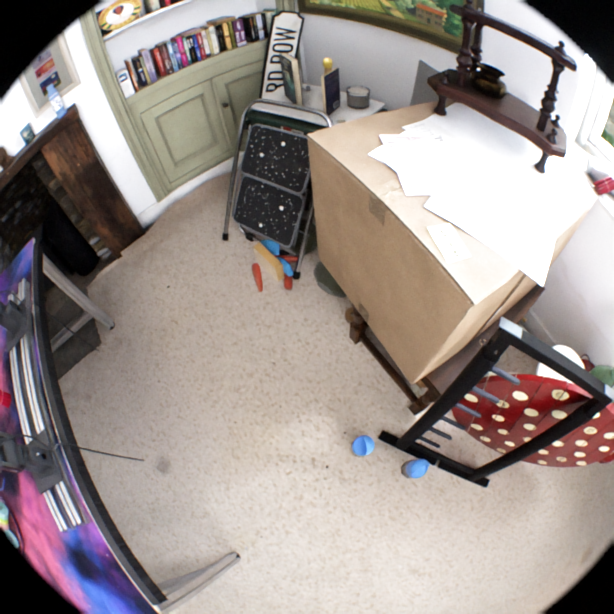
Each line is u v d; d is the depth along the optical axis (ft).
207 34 3.597
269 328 4.983
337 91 3.838
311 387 4.568
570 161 2.168
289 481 4.021
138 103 3.969
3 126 2.084
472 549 3.271
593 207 2.400
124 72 3.267
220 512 3.839
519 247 1.724
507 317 3.332
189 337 5.004
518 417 2.895
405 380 4.511
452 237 1.773
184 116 4.845
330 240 3.125
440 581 3.093
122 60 3.538
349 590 3.203
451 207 1.868
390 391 4.463
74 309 5.434
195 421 4.434
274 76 4.895
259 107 4.273
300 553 3.537
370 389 4.498
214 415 4.465
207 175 6.170
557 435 2.142
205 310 5.186
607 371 2.656
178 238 5.892
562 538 2.915
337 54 4.315
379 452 4.114
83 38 2.053
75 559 1.384
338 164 2.136
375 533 3.606
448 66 2.912
